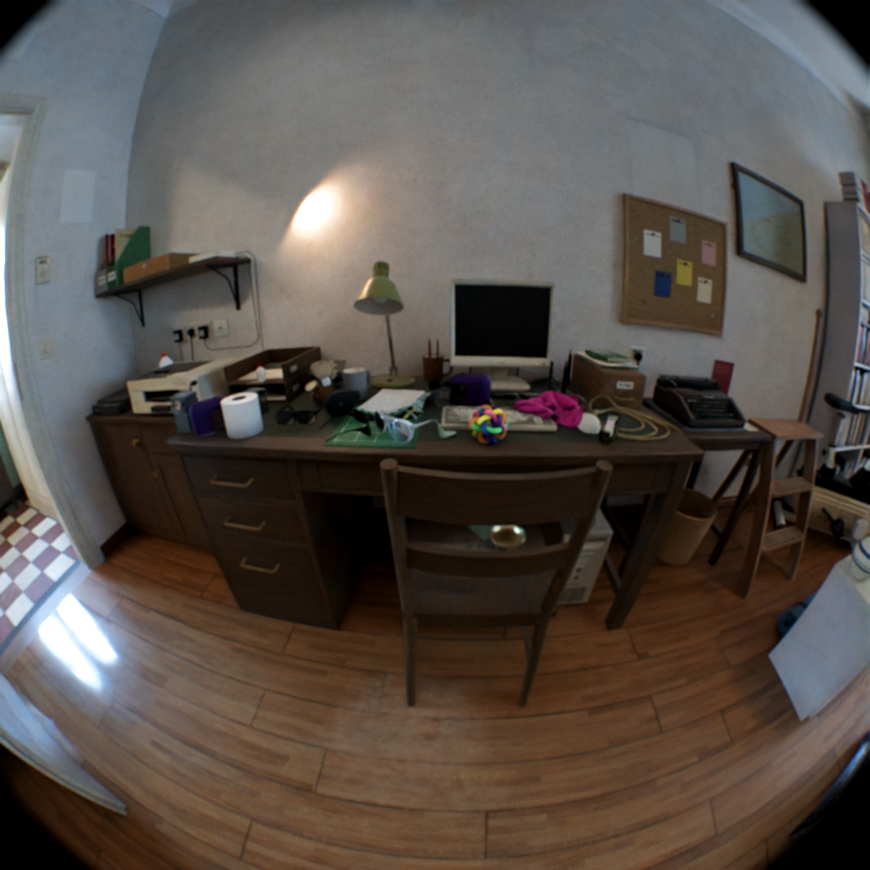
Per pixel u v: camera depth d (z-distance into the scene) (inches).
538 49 33.49
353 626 43.41
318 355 53.90
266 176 45.55
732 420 40.14
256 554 38.14
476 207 46.30
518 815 17.63
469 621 27.79
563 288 49.68
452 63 36.42
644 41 28.10
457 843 15.11
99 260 43.97
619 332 51.19
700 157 36.94
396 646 40.44
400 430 31.18
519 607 26.99
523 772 22.64
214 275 52.36
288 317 54.61
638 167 40.31
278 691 32.02
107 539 48.85
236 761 21.42
